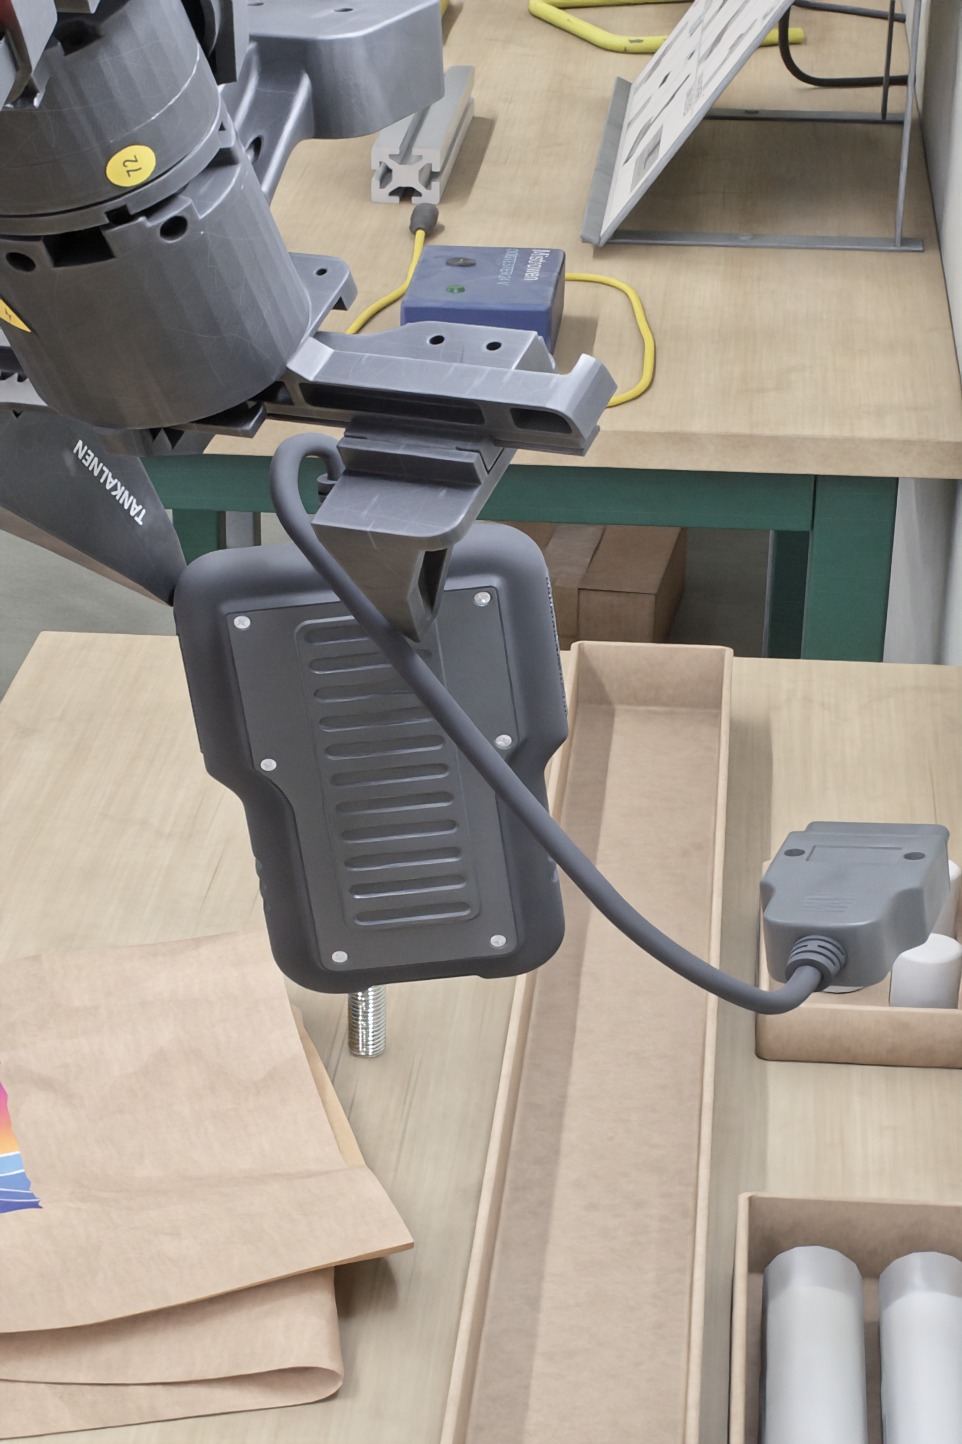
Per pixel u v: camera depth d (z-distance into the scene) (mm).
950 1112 1031
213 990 1031
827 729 1307
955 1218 924
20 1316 896
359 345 678
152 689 1339
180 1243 922
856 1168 1000
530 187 2101
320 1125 998
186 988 1035
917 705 1330
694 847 1200
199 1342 899
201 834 1213
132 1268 914
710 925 1139
